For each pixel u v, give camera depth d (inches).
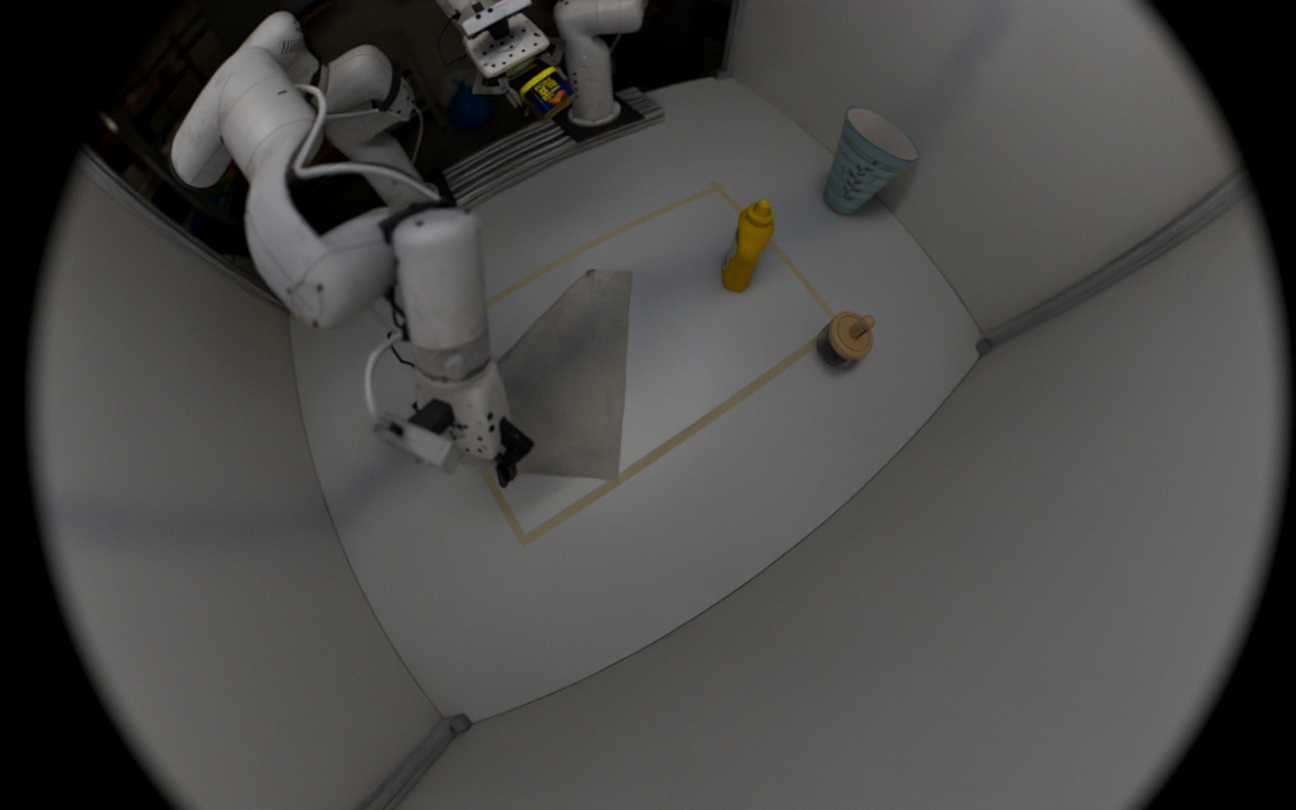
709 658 14.40
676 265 25.09
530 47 12.09
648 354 23.54
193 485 8.29
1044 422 10.36
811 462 22.32
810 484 22.00
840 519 20.07
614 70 58.61
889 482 19.50
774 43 23.68
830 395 23.34
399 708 14.44
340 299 7.11
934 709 4.87
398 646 18.31
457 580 19.89
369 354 23.03
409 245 7.96
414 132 65.97
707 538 21.15
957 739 3.61
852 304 24.99
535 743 12.61
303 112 5.13
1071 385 9.93
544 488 21.50
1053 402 10.61
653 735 10.34
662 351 23.62
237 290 16.19
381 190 19.54
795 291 24.99
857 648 9.15
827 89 23.70
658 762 8.56
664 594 20.31
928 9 10.09
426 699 17.23
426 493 21.04
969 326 25.30
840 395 23.36
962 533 10.16
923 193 23.13
